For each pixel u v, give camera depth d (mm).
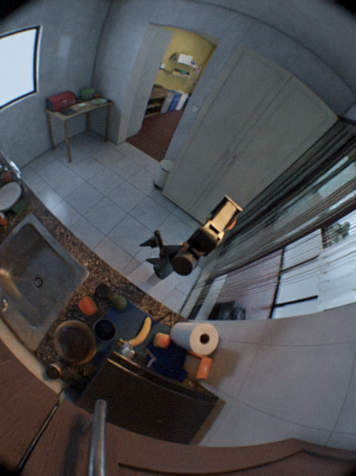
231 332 756
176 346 691
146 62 1267
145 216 1976
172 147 1950
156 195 2171
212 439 291
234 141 1180
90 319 604
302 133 819
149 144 2605
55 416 59
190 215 2246
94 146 2142
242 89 803
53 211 1532
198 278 1803
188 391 403
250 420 282
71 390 401
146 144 2576
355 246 1201
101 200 1833
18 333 413
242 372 494
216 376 588
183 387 405
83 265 686
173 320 744
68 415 72
